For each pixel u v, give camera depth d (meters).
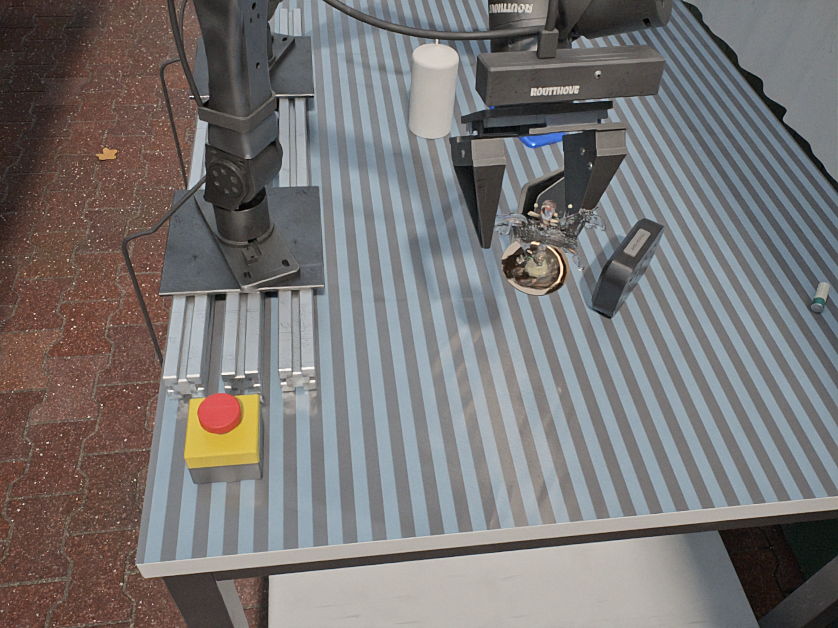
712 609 1.286
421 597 1.269
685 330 0.890
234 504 0.699
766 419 0.806
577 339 0.870
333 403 0.786
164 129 2.563
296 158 1.013
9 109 2.589
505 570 1.311
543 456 0.756
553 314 0.895
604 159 0.543
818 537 1.457
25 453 1.671
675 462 0.761
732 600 1.299
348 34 1.347
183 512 0.690
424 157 1.100
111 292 2.026
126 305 1.996
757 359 0.865
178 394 0.770
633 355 0.858
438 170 1.080
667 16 0.503
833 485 0.754
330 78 1.238
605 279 0.849
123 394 1.798
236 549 0.669
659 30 1.435
